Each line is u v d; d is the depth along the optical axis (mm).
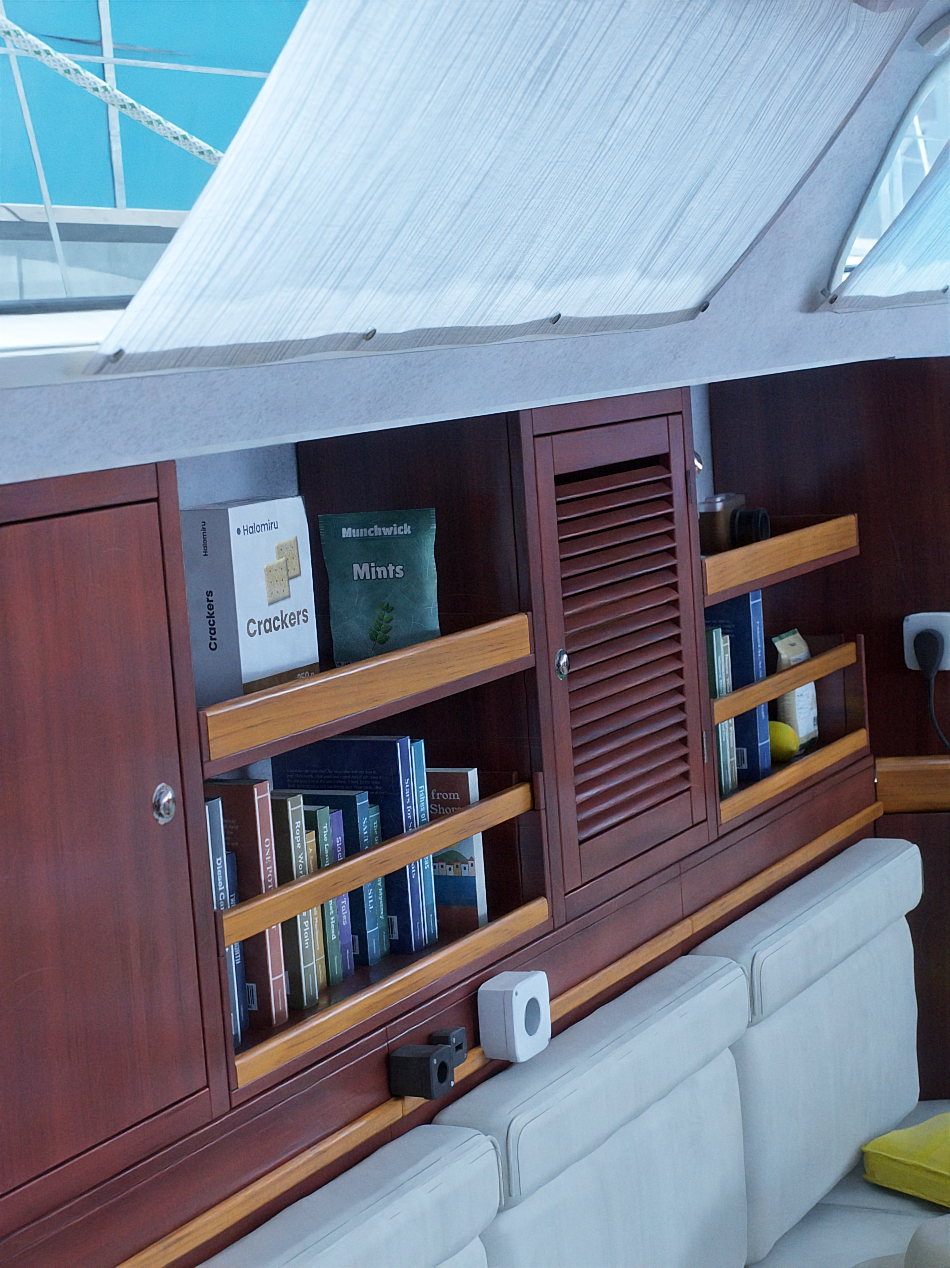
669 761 3188
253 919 2338
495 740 2866
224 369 2089
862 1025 3482
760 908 3337
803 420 3945
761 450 3982
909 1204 3416
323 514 2923
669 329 2910
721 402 4000
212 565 2558
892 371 3873
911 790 3810
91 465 1996
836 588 3959
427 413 2475
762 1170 3184
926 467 3870
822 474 3944
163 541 2197
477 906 2810
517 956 2774
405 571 2775
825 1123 3349
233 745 2290
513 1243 2583
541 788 2838
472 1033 2681
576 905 2916
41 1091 2040
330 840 2626
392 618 2784
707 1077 3025
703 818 3247
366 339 2224
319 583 2938
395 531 2779
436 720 2895
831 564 3957
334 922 2631
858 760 3772
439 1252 2396
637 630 3283
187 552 2569
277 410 2213
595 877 2977
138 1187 2149
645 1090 2813
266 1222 2292
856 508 3927
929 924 3836
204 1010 2246
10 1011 2006
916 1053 3864
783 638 3766
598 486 2983
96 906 2107
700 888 3226
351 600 2788
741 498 3769
